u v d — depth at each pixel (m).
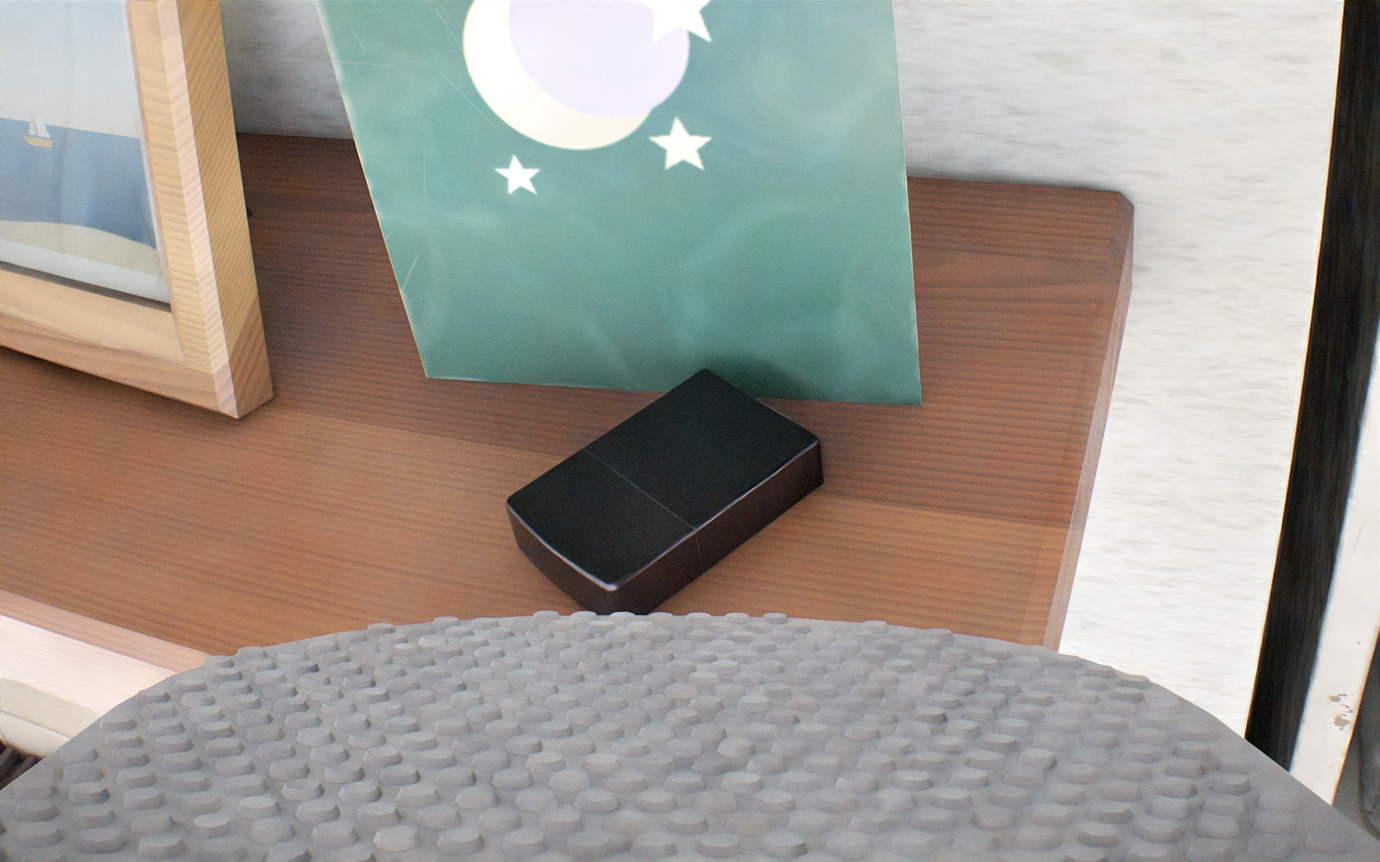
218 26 0.318
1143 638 0.469
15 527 0.322
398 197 0.320
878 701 0.124
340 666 0.130
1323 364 0.668
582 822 0.094
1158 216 0.379
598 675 0.133
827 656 0.139
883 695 0.126
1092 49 0.359
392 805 0.094
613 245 0.312
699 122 0.289
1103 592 0.463
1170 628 0.462
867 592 0.273
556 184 0.307
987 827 0.093
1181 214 0.376
